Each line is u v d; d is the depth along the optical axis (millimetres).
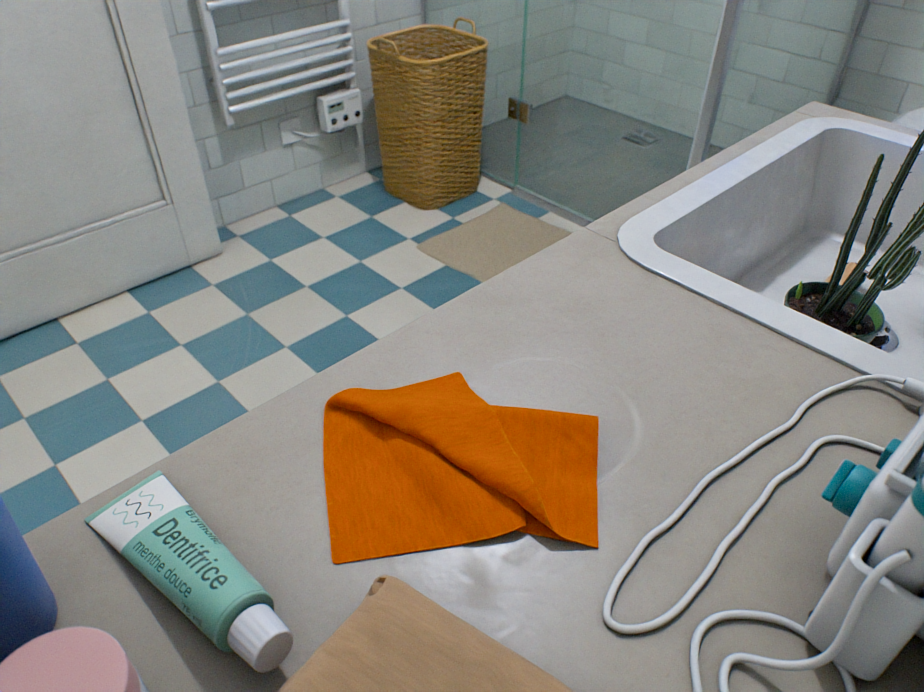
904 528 300
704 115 1911
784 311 583
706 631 372
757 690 348
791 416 495
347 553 407
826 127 879
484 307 593
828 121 894
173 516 411
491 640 348
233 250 2273
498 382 521
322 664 335
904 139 851
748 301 594
